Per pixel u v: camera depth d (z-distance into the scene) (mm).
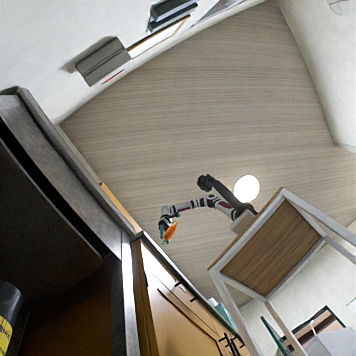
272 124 3261
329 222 641
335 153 3689
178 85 2821
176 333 597
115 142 2881
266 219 879
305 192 3791
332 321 5329
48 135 697
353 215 4311
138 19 786
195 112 2978
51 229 590
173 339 555
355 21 1870
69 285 657
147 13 773
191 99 2913
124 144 2915
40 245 597
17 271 605
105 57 857
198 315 871
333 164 3752
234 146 3244
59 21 422
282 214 920
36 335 682
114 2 508
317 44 2604
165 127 2959
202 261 3762
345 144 3349
